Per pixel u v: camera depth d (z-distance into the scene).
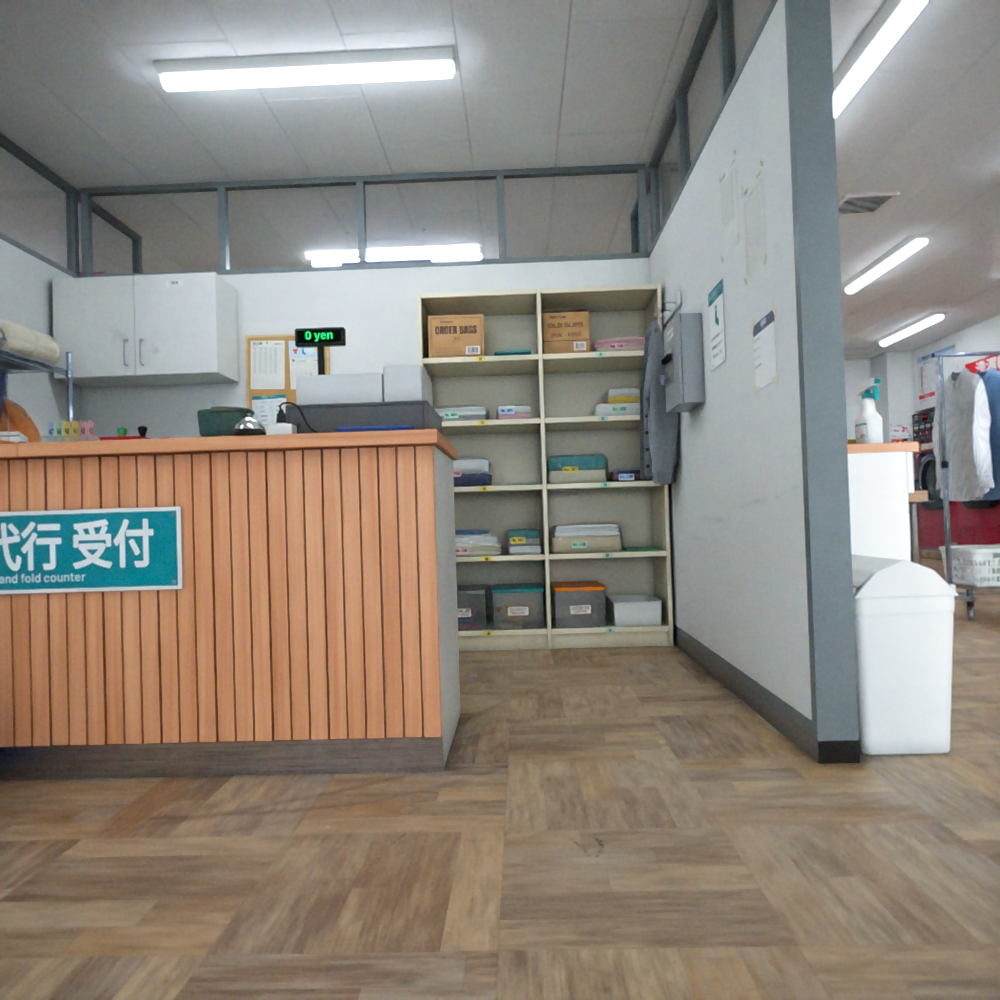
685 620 3.645
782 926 1.242
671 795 1.830
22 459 2.101
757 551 2.499
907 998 1.052
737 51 3.310
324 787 1.959
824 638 2.027
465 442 4.303
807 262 2.045
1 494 2.102
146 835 1.689
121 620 2.089
